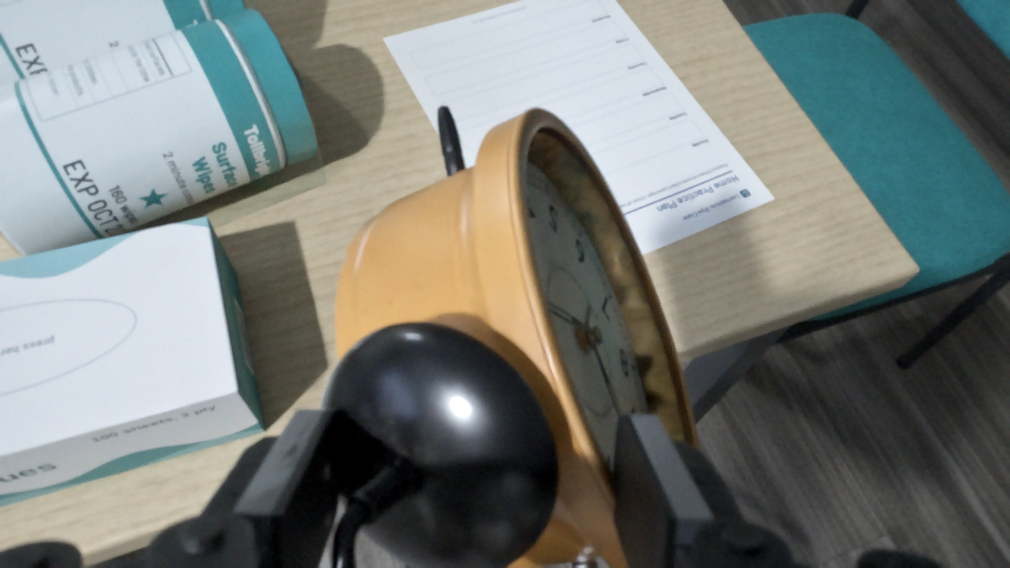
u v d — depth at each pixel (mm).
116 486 425
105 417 373
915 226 903
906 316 1369
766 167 583
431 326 127
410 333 126
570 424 131
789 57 1035
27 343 389
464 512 123
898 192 926
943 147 974
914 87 1030
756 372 1288
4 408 371
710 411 1245
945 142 980
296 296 495
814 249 547
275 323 484
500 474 120
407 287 154
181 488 427
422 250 157
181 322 402
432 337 125
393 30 628
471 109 588
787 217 560
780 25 1073
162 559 85
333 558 107
